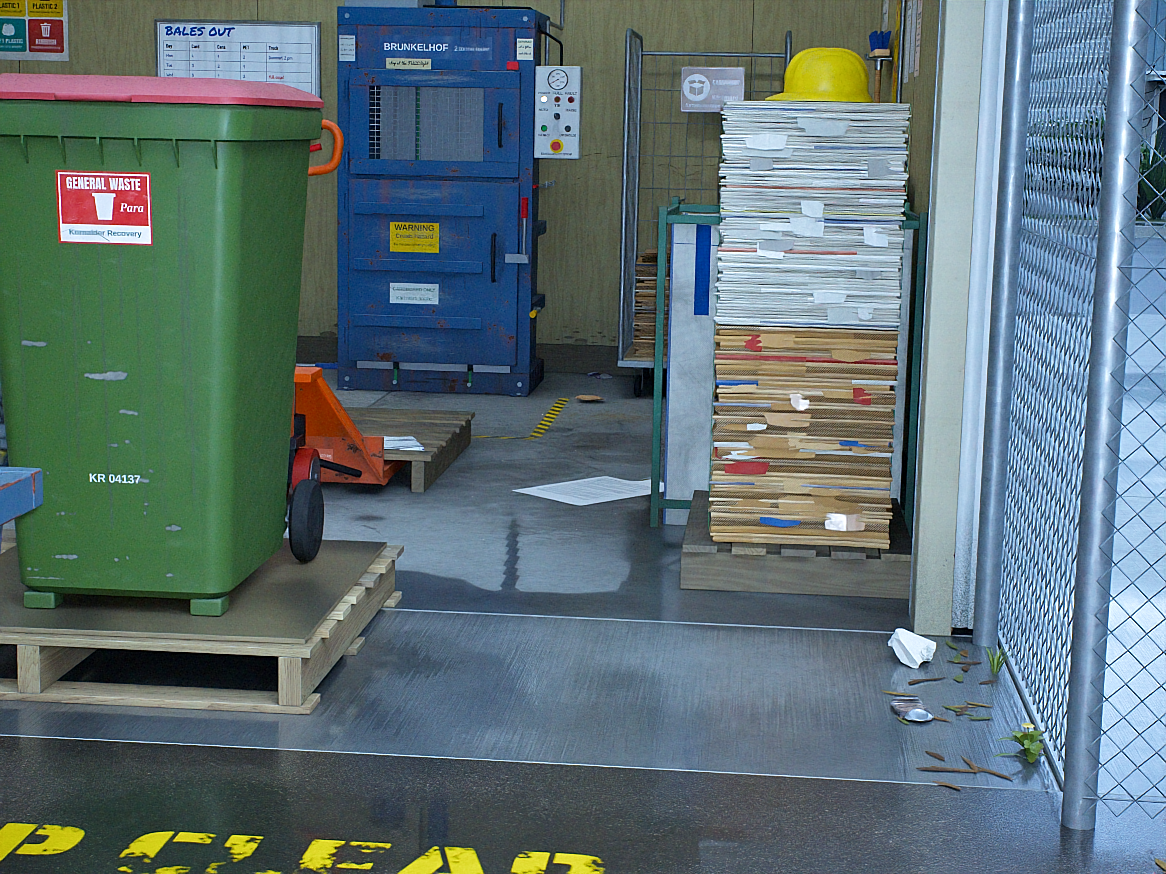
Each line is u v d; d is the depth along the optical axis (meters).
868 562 5.040
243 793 3.501
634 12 9.145
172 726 3.875
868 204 4.925
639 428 7.766
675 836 3.334
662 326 5.774
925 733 3.932
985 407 4.538
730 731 3.916
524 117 8.429
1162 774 3.717
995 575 4.574
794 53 9.101
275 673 4.255
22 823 3.336
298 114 4.286
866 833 3.369
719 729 3.927
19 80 3.929
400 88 8.973
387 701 4.068
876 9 9.032
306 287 9.514
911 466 5.766
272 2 9.309
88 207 3.959
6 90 3.897
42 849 3.219
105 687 4.067
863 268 4.946
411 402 8.342
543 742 3.821
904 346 5.755
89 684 4.086
